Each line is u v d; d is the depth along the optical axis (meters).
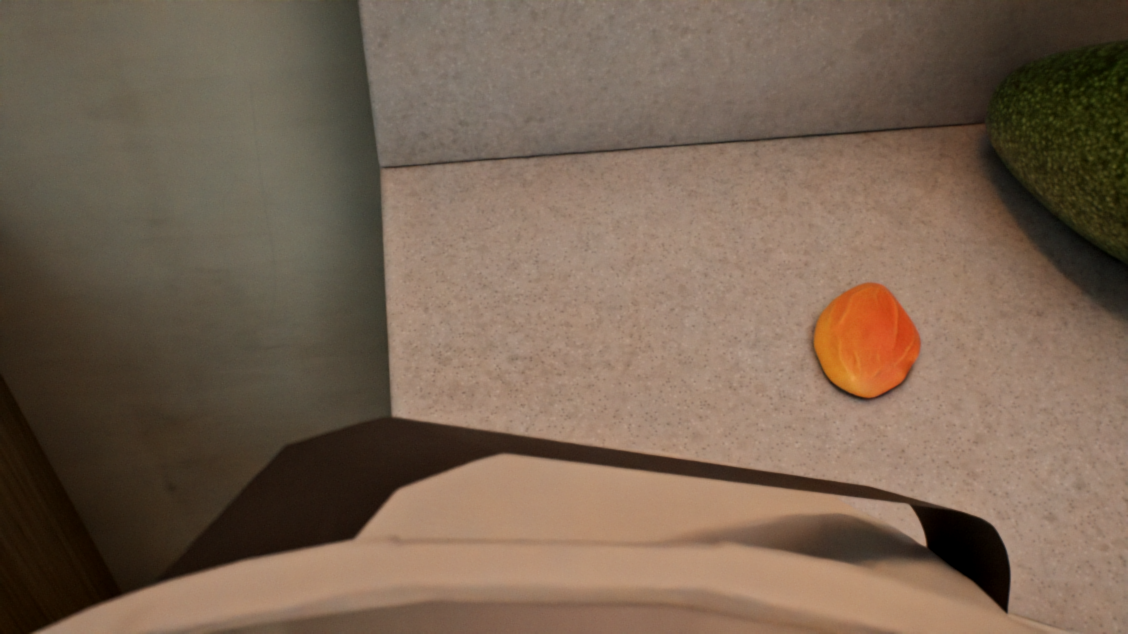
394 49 0.343
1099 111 0.319
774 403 0.313
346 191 0.425
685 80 0.367
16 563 0.469
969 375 0.321
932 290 0.344
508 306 0.336
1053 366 0.324
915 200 0.372
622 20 0.347
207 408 0.507
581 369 0.320
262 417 0.518
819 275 0.347
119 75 0.375
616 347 0.326
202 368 0.487
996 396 0.316
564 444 0.050
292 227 0.435
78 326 0.458
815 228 0.362
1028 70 0.359
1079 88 0.329
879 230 0.362
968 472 0.298
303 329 0.478
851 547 0.070
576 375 0.318
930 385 0.318
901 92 0.384
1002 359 0.326
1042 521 0.288
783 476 0.065
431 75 0.352
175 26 0.364
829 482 0.069
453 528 0.067
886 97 0.385
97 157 0.398
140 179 0.408
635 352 0.324
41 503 0.503
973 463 0.300
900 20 0.362
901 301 0.340
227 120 0.394
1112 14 0.372
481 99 0.361
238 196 0.420
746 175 0.379
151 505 0.556
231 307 0.462
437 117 0.364
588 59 0.356
